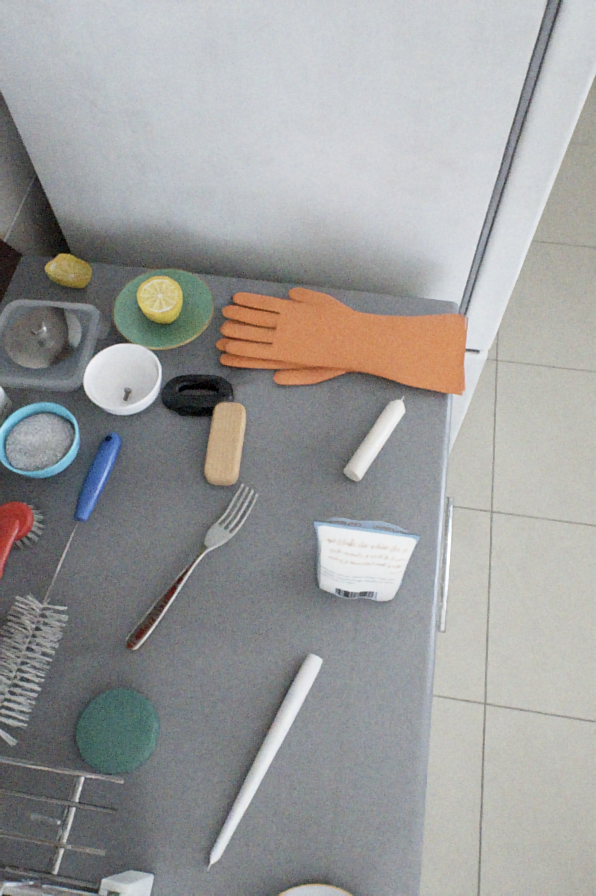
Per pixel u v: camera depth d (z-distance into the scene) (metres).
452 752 1.458
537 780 1.431
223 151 0.804
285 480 0.764
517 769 1.441
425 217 0.843
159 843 0.607
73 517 0.727
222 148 0.800
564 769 1.439
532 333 1.944
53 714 0.658
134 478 0.769
